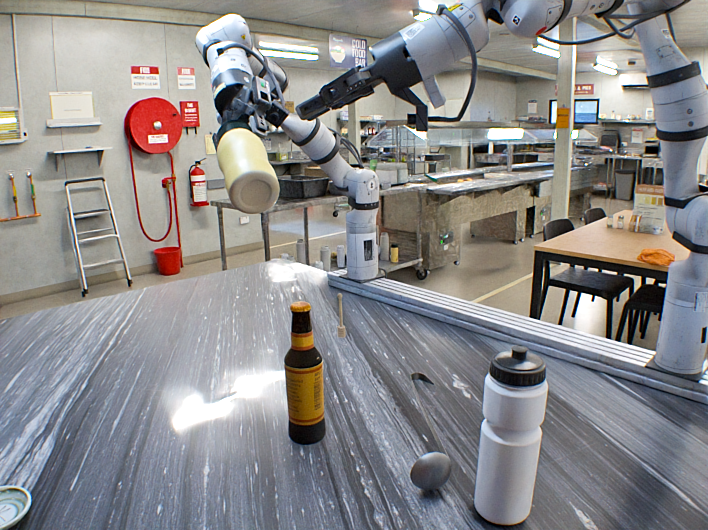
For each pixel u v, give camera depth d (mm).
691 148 778
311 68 9910
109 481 696
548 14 592
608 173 9932
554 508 621
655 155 9165
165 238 5266
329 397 937
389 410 885
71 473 709
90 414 878
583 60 8662
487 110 10936
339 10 5197
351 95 661
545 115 11312
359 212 1467
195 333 1258
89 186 4617
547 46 7351
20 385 980
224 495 673
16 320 1361
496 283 4542
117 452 767
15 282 4278
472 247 5969
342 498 665
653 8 726
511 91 11558
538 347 1091
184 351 1151
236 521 623
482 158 10666
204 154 5416
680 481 643
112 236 4578
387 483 693
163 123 4828
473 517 618
